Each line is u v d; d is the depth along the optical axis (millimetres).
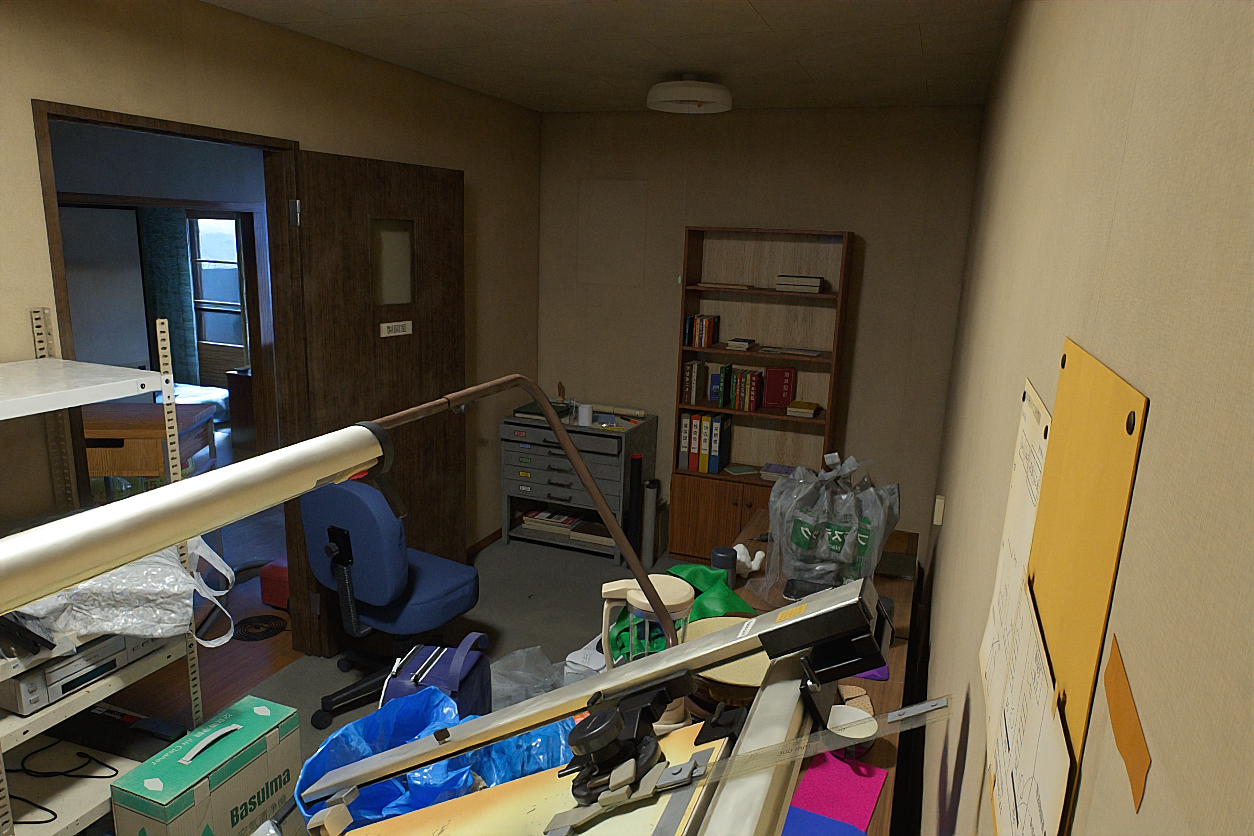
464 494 4046
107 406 3511
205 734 2232
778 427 4536
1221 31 316
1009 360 1022
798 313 4372
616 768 939
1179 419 308
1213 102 315
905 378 4254
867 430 4379
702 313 4567
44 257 2204
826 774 1677
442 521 3928
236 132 2726
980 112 3888
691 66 3269
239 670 3311
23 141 2121
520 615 3875
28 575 602
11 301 2139
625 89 3848
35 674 1850
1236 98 289
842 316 4125
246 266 5937
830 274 4271
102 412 3401
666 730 1625
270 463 837
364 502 2668
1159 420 334
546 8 2497
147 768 2085
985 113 3617
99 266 4842
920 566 4418
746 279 4438
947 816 1090
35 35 2118
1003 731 627
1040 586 565
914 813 2037
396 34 2914
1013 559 731
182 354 8057
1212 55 324
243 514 813
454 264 3740
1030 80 1252
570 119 4645
